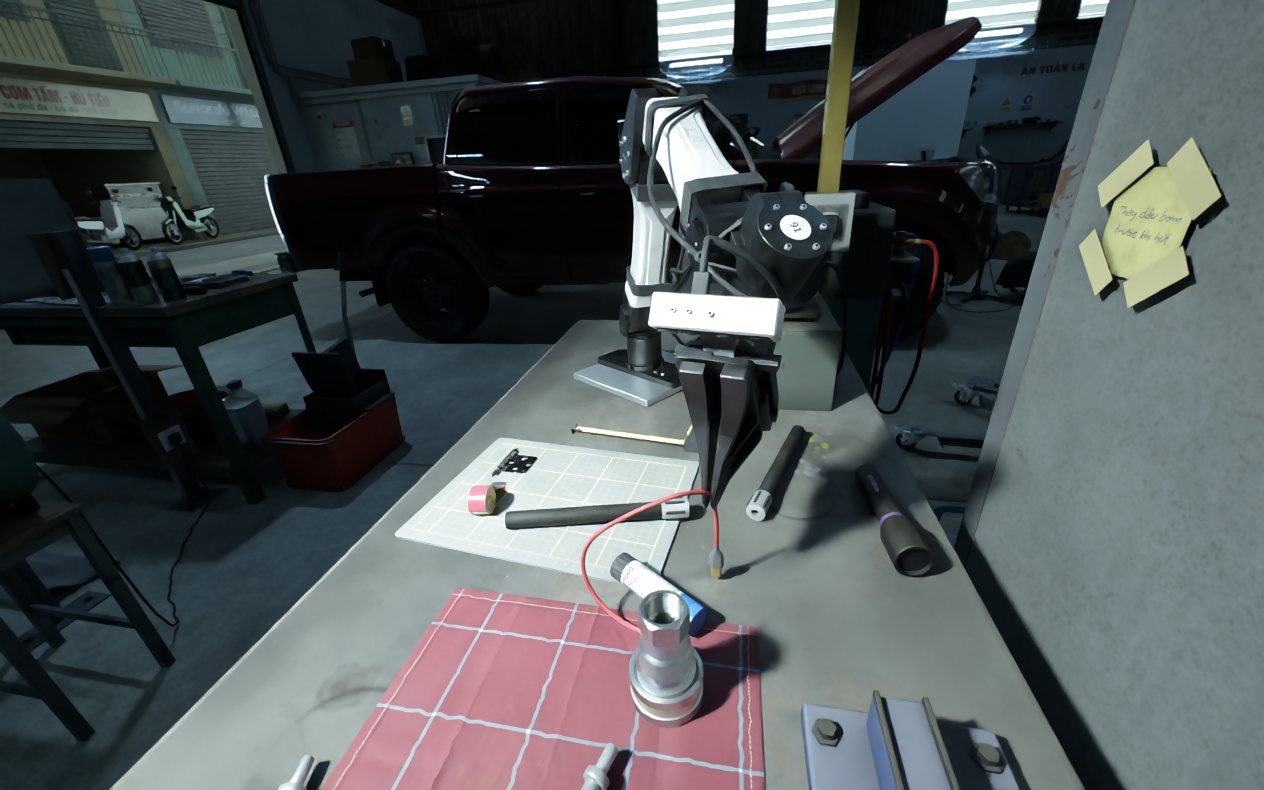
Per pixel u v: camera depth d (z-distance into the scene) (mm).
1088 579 404
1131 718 357
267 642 429
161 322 1773
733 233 411
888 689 362
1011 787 291
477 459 679
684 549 504
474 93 3322
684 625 326
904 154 4413
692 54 11303
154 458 2144
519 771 325
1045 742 324
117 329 1841
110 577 1262
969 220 2919
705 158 498
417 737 348
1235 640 286
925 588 443
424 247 3654
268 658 414
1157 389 344
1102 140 405
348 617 449
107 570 1256
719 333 335
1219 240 304
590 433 735
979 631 401
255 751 347
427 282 3812
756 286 389
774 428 718
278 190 3689
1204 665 304
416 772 328
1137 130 369
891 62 3015
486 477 638
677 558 493
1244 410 285
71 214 2117
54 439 2324
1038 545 470
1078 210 431
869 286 1322
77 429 2274
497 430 760
